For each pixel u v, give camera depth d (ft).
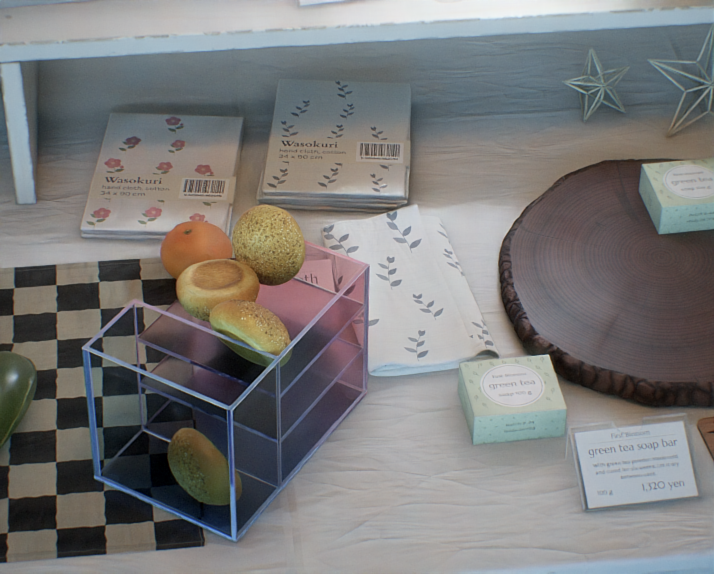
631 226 6.575
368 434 5.916
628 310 6.241
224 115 7.202
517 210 6.776
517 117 7.206
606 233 6.545
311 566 5.505
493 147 7.062
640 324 6.189
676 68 7.466
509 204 6.802
